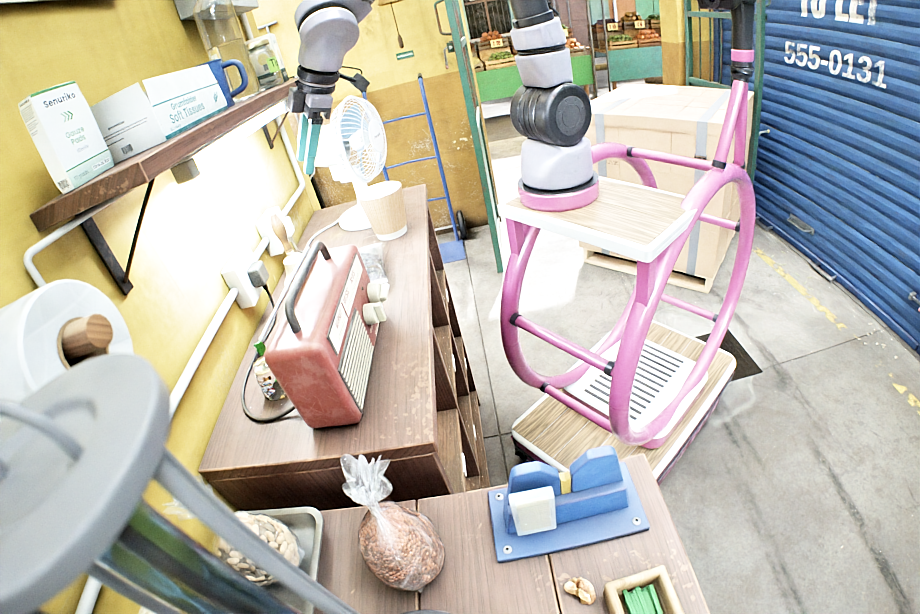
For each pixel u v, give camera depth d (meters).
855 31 1.336
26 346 0.159
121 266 0.460
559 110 0.754
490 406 1.772
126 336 0.233
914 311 1.396
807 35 1.628
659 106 1.844
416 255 0.879
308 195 1.220
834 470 1.158
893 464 1.084
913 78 1.127
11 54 0.287
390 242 0.953
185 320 0.578
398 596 0.407
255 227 0.859
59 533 0.059
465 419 1.243
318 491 0.555
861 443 1.193
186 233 0.613
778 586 0.944
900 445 1.124
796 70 1.806
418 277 0.808
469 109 1.921
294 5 2.126
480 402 1.800
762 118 2.215
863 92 1.419
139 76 0.515
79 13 0.381
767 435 1.351
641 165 1.227
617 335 1.542
